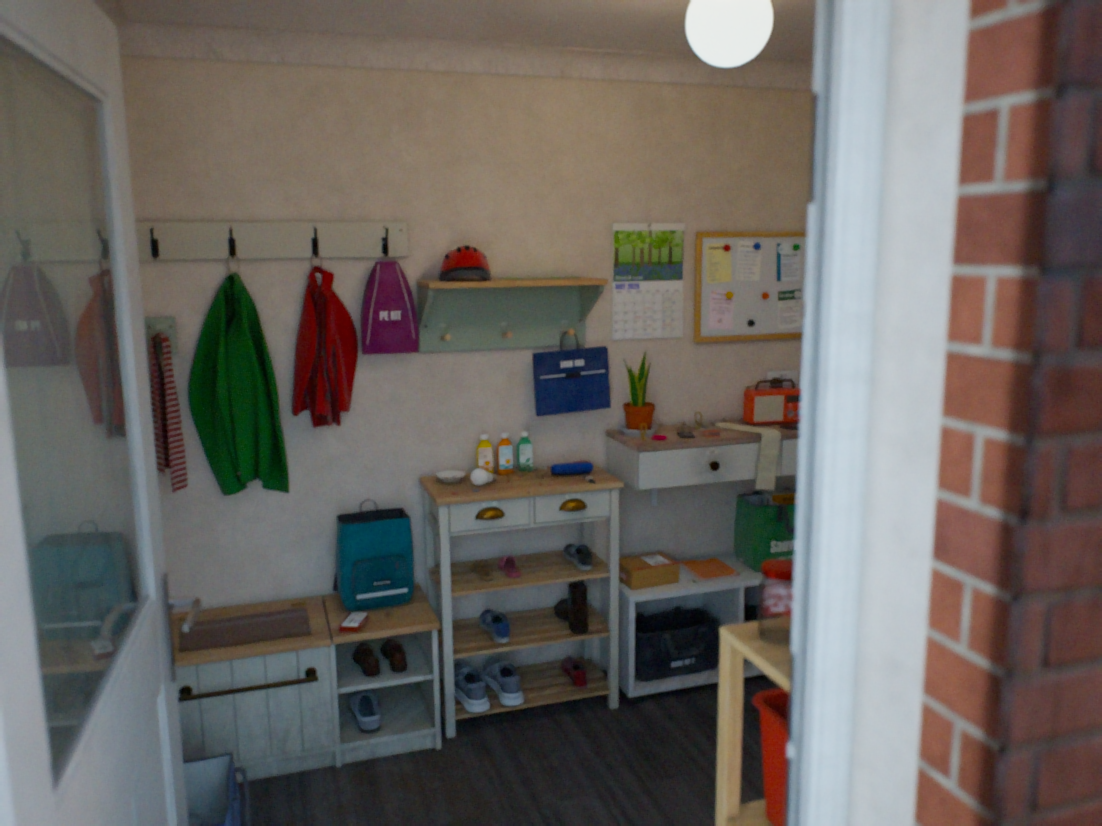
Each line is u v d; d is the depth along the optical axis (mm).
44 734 989
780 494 3636
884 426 1007
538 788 2876
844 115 956
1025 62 796
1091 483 843
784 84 3486
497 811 2761
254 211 2978
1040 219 792
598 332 3426
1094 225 792
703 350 3577
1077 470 835
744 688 3510
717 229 3509
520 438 3399
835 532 1041
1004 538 854
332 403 3143
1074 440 831
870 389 1024
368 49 2980
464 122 3142
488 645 3208
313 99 2978
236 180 2946
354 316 3135
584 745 3121
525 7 2603
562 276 3323
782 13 2698
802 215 3615
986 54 837
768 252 3579
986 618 882
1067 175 777
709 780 2911
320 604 3173
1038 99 786
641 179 3379
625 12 2669
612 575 3267
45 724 1007
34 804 945
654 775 2941
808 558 1108
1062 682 873
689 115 3396
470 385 3305
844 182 969
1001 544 858
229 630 2944
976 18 846
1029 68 793
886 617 1026
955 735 933
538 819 2721
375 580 3060
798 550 1105
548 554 3468
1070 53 755
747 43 2120
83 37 1334
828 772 1097
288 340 3080
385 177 3090
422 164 3121
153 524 1657
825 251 994
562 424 3443
